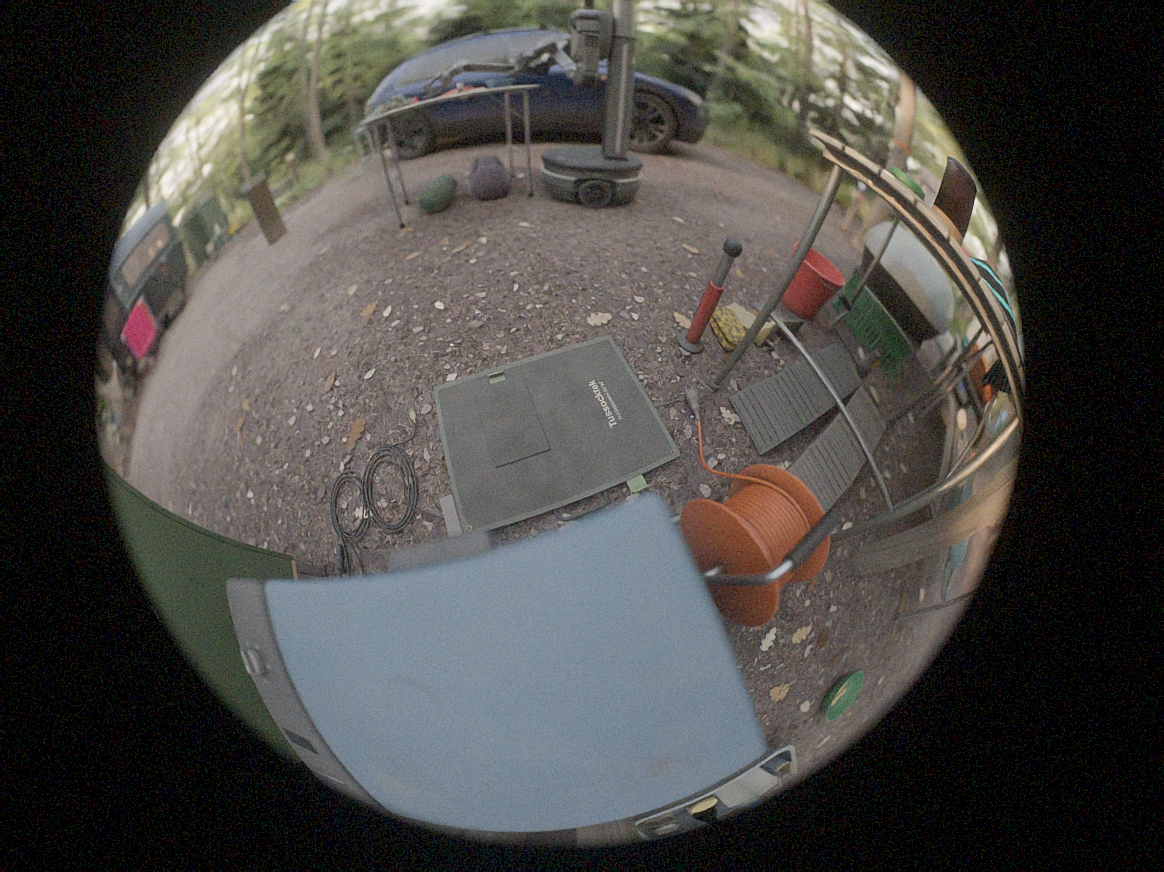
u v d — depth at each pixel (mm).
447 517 555
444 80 838
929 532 171
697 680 125
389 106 890
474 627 159
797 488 335
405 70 1624
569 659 147
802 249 372
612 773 68
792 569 212
